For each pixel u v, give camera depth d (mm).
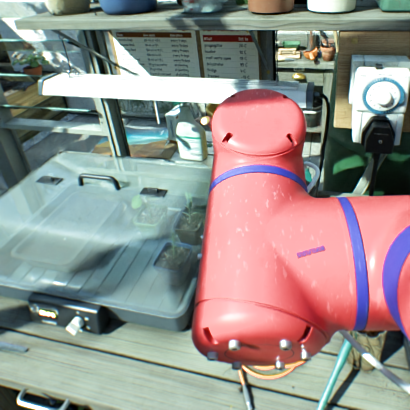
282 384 582
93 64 950
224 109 337
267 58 822
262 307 209
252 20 550
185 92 644
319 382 582
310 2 569
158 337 662
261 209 261
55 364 626
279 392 578
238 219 257
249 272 225
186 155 1149
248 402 555
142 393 579
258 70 822
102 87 682
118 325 687
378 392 566
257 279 221
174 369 610
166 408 558
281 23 542
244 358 241
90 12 694
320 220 253
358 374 591
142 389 584
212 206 286
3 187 2405
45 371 616
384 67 507
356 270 230
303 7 634
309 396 565
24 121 1137
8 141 1179
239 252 237
